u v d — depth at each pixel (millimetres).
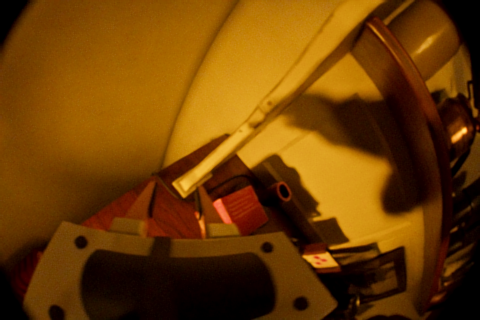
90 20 87
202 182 305
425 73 55
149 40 204
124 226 57
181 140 617
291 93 163
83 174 328
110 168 446
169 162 791
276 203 263
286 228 383
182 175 299
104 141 326
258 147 361
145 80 288
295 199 371
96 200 506
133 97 301
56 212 278
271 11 217
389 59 66
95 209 551
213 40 322
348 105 210
